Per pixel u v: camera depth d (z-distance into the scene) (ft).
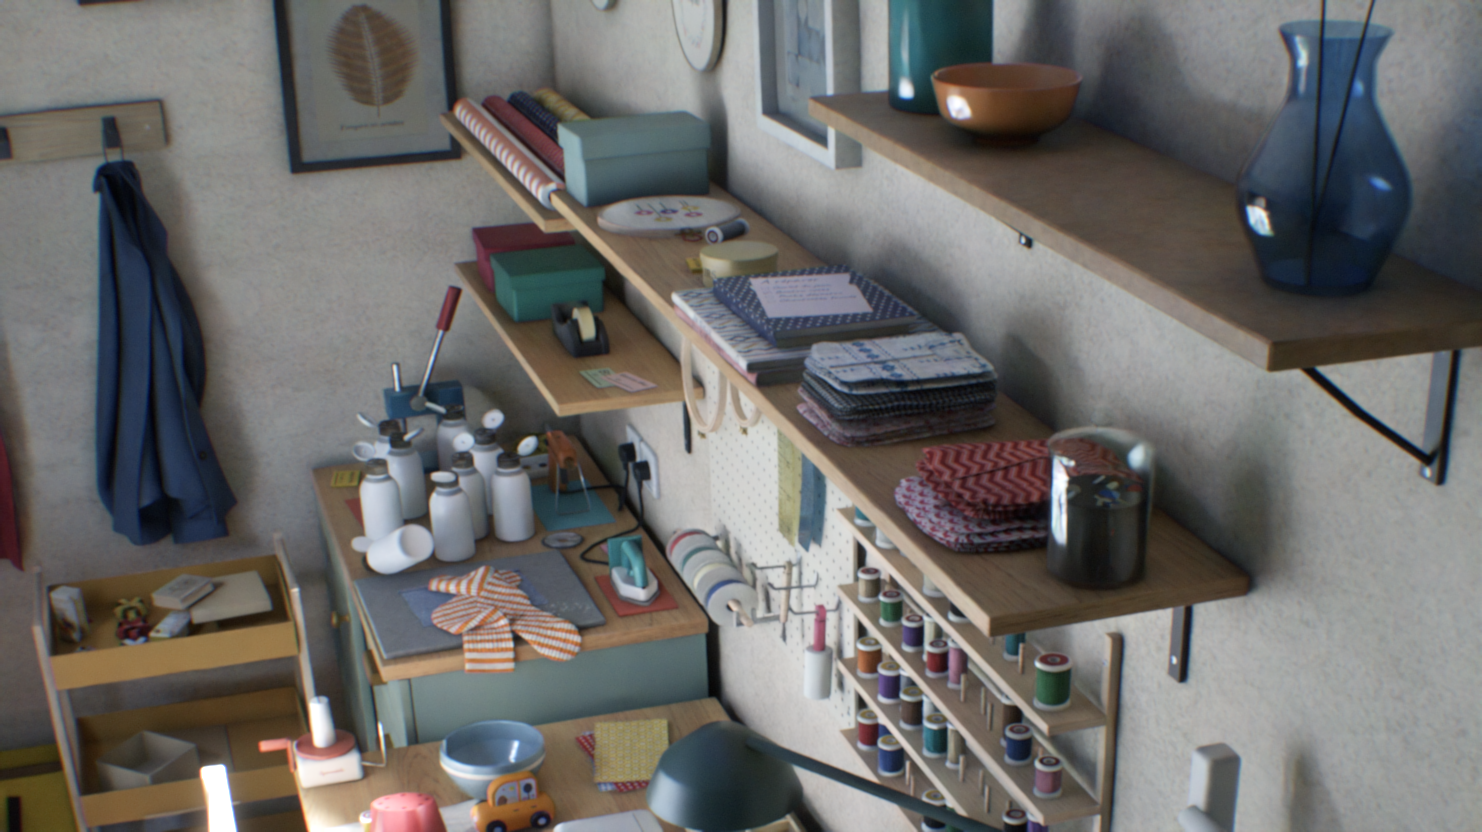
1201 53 5.018
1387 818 4.808
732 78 8.793
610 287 11.719
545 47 12.086
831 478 6.044
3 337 11.850
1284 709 5.200
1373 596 4.713
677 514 11.104
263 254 12.116
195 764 12.159
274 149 11.864
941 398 6.135
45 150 11.405
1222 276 4.223
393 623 10.492
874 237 7.471
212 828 9.205
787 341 6.740
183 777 12.083
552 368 10.418
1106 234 4.543
